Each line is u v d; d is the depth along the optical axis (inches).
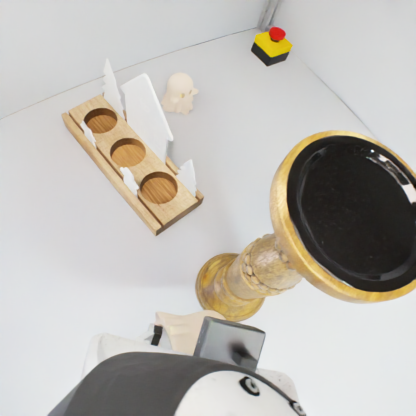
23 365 16.79
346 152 8.10
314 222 7.12
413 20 19.93
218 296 18.66
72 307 18.63
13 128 22.91
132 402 2.40
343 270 6.53
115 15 21.38
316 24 26.84
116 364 3.08
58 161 22.37
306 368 19.10
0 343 17.04
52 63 21.82
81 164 22.54
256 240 13.03
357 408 18.39
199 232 21.81
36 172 21.77
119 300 19.26
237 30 30.74
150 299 19.58
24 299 18.32
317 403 18.26
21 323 17.72
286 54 29.27
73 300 18.81
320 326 20.35
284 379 11.18
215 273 19.36
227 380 3.04
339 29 25.20
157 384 2.66
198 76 27.58
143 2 21.71
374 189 7.78
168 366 3.03
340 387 18.83
